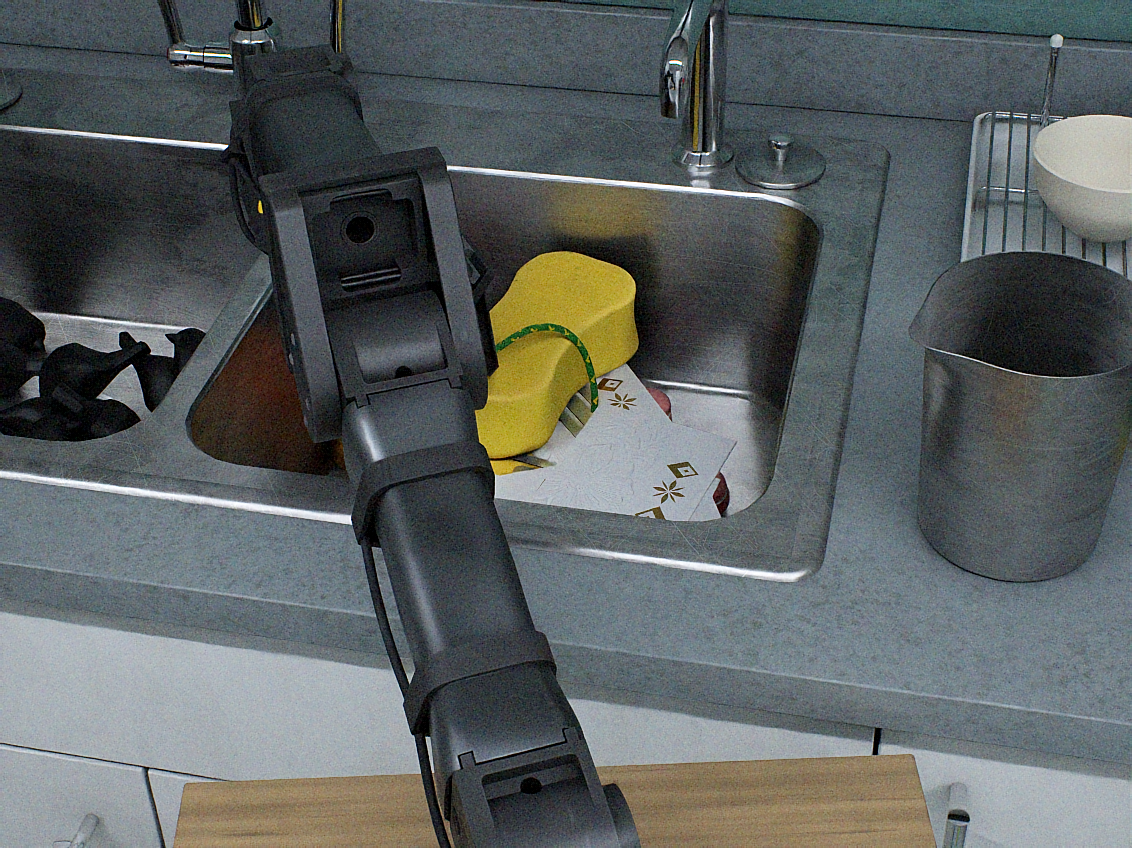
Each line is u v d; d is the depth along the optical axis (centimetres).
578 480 121.8
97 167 142.5
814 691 92.5
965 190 130.9
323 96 97.7
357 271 87.9
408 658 100.9
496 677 75.0
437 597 77.1
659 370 140.9
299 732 107.1
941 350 98.2
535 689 74.6
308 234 84.6
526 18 142.4
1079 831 97.1
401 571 78.3
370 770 107.7
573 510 102.8
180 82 147.5
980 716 90.9
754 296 135.3
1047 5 133.5
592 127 139.7
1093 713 89.5
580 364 129.3
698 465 122.6
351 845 88.4
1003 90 136.9
